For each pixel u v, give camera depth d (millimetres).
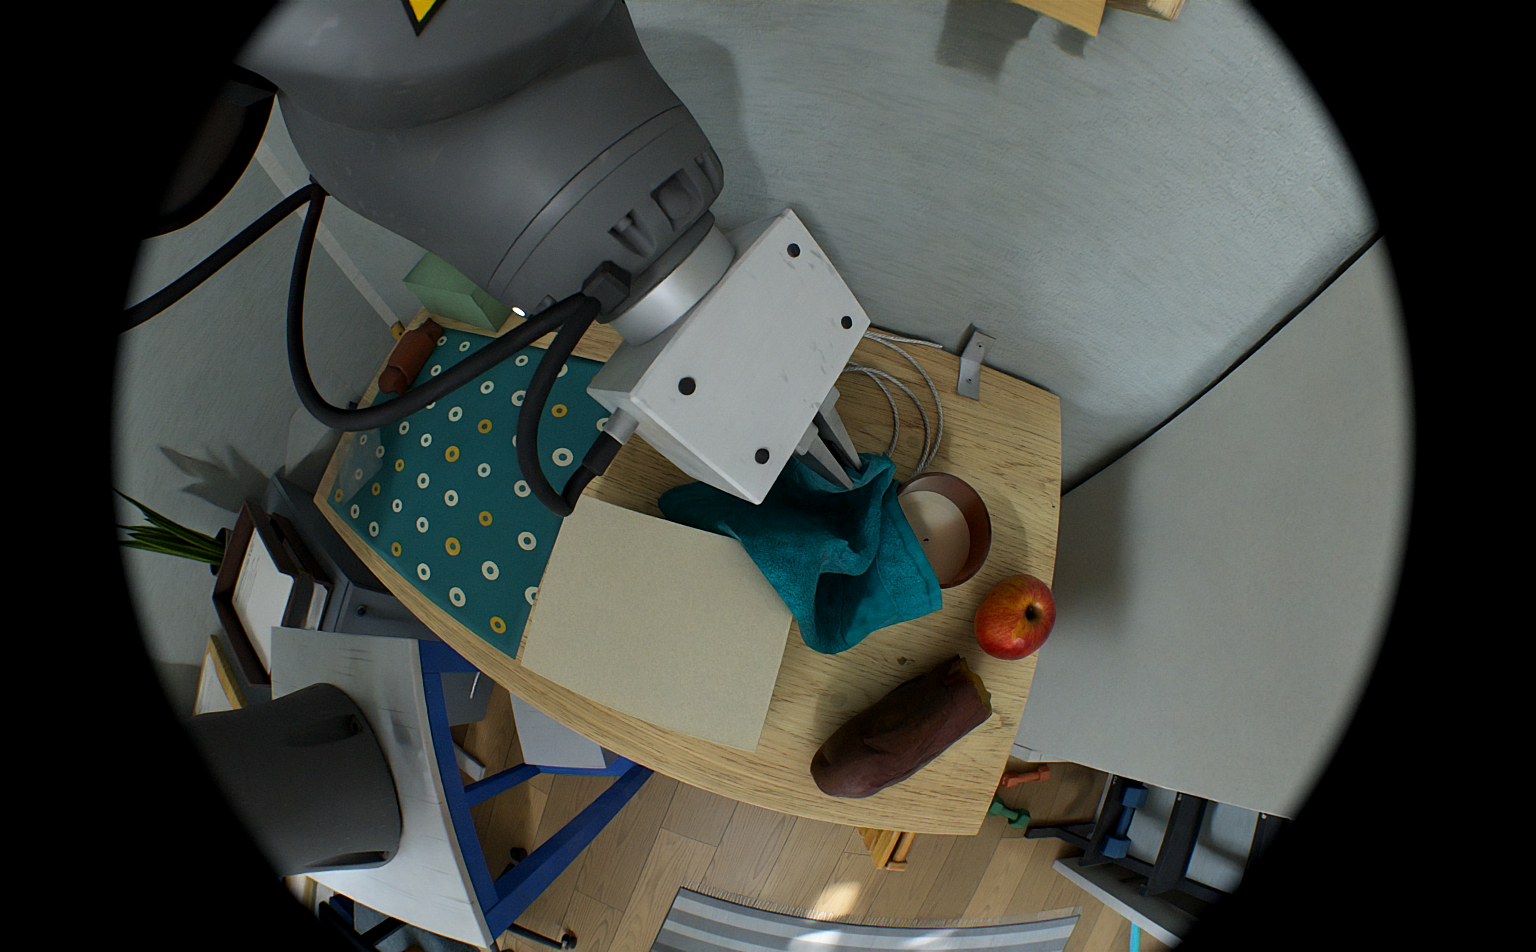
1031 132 196
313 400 76
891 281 386
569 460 366
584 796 853
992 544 328
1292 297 140
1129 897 333
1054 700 377
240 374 429
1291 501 137
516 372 411
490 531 334
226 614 289
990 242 299
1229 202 135
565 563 242
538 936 496
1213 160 122
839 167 293
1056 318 331
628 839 792
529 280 109
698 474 190
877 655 293
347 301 718
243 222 322
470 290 373
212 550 320
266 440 537
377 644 279
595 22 62
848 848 787
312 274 571
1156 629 260
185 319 252
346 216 504
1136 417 375
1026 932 505
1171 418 342
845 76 216
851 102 235
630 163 97
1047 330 349
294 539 460
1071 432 459
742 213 371
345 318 730
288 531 462
